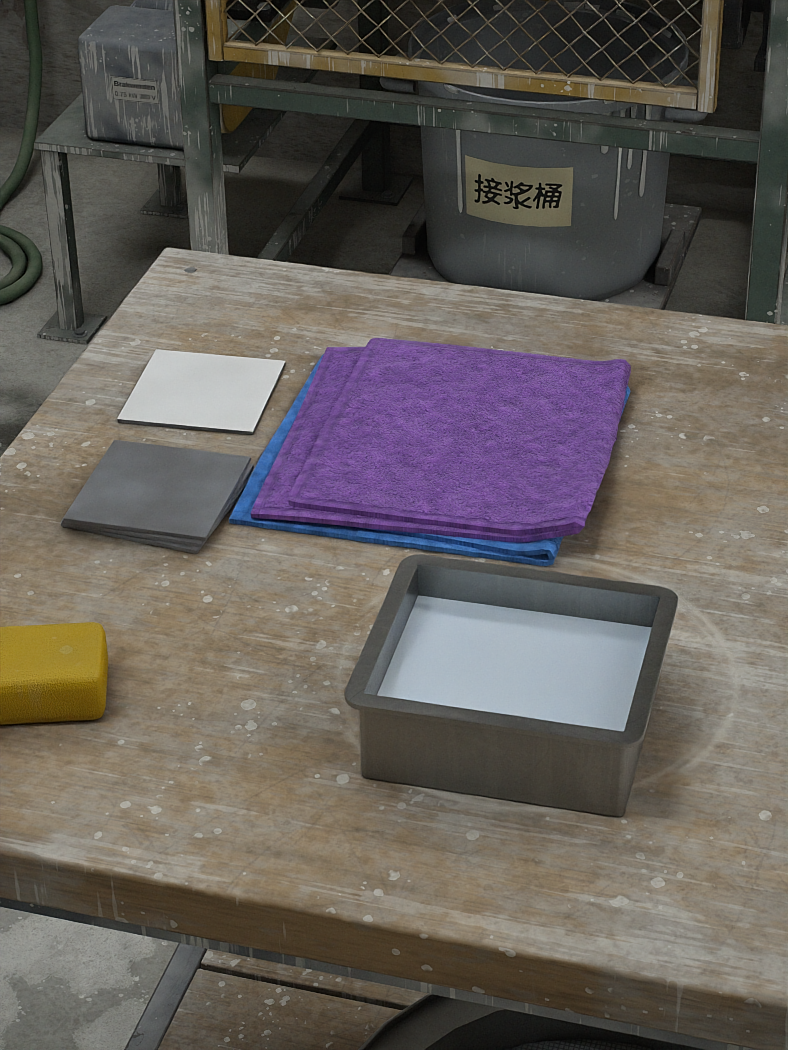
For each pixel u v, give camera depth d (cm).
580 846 129.3
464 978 125.0
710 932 123.6
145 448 161.6
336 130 390.3
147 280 184.1
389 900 126.0
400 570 140.6
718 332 176.0
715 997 120.5
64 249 340.2
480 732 130.1
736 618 146.4
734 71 364.5
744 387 169.3
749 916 124.6
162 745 137.1
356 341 175.7
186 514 154.8
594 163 313.6
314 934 126.5
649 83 278.6
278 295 181.8
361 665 133.0
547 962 122.6
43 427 166.3
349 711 139.4
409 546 153.1
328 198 355.1
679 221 347.3
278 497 156.3
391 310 179.5
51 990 237.5
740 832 130.0
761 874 127.2
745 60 363.0
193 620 147.1
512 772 131.2
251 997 206.2
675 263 333.5
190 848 129.7
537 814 131.5
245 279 184.0
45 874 129.9
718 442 163.3
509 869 127.9
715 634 145.1
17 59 400.2
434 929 124.2
